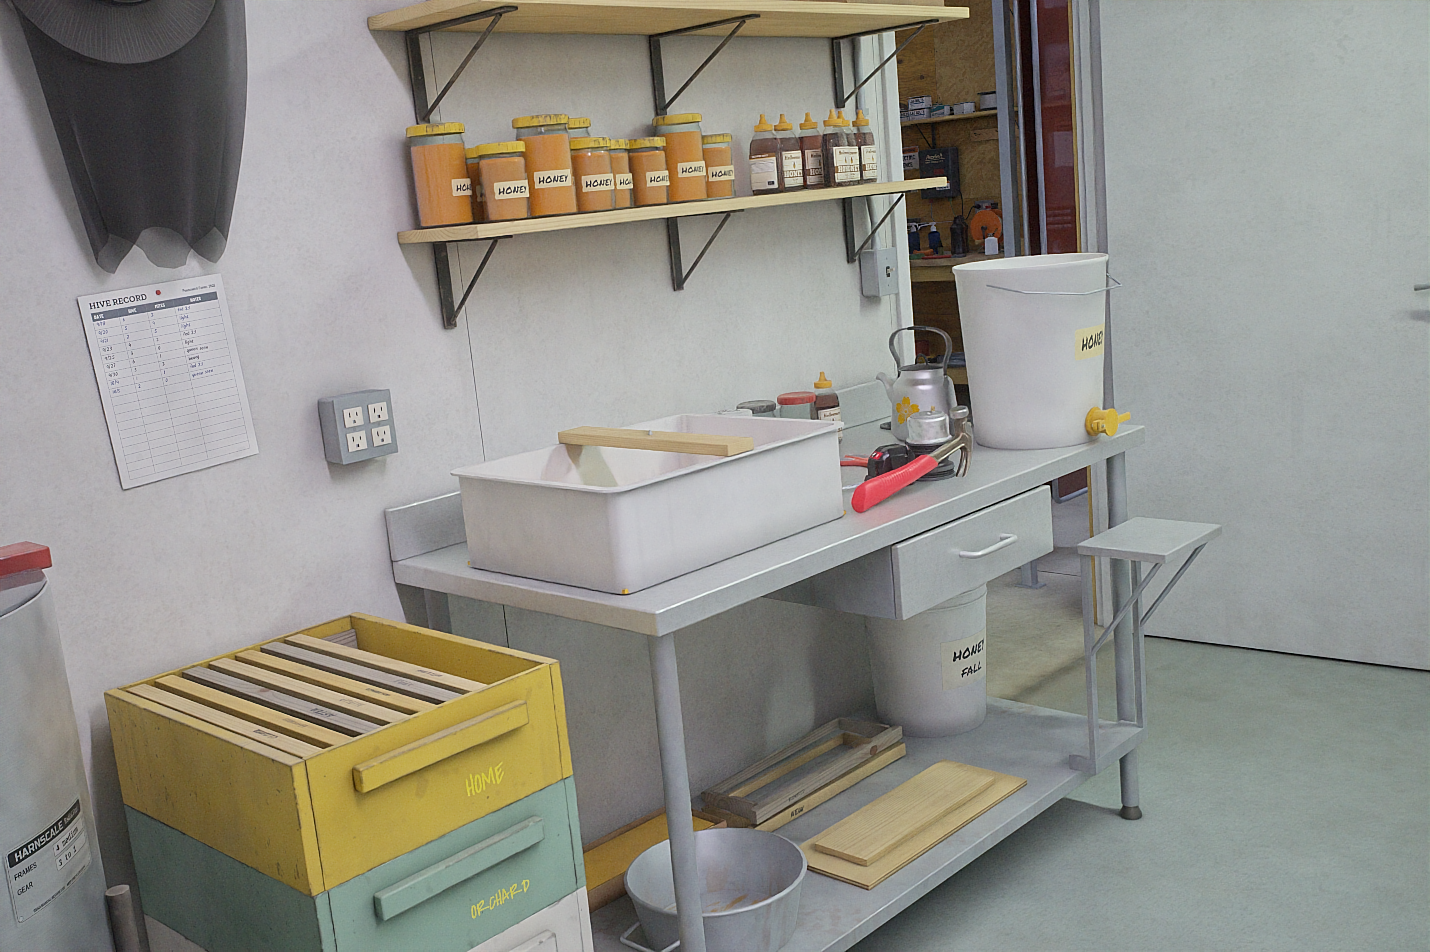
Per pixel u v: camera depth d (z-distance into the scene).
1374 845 2.900
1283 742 3.425
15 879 1.420
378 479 2.376
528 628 2.631
